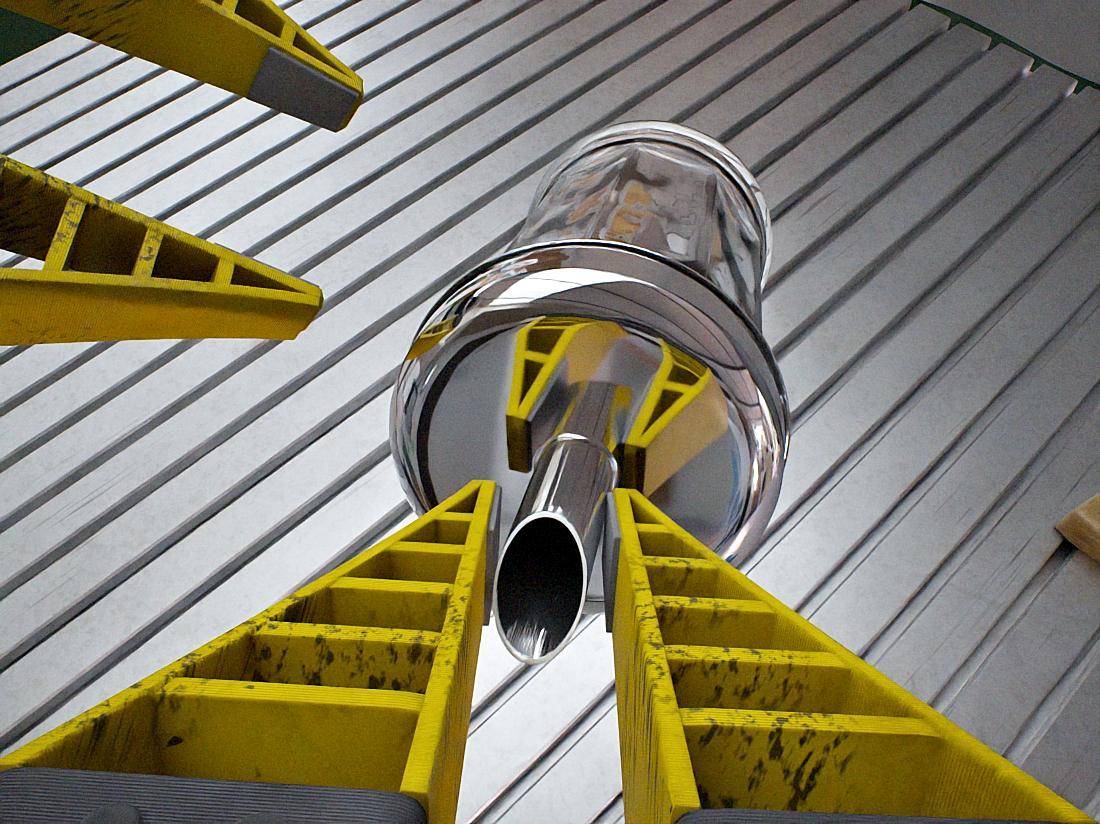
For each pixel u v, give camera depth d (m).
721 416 0.152
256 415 0.602
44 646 0.510
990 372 0.592
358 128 0.745
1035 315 0.616
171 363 0.618
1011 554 0.522
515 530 0.139
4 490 0.567
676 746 0.081
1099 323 0.611
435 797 0.078
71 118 0.772
